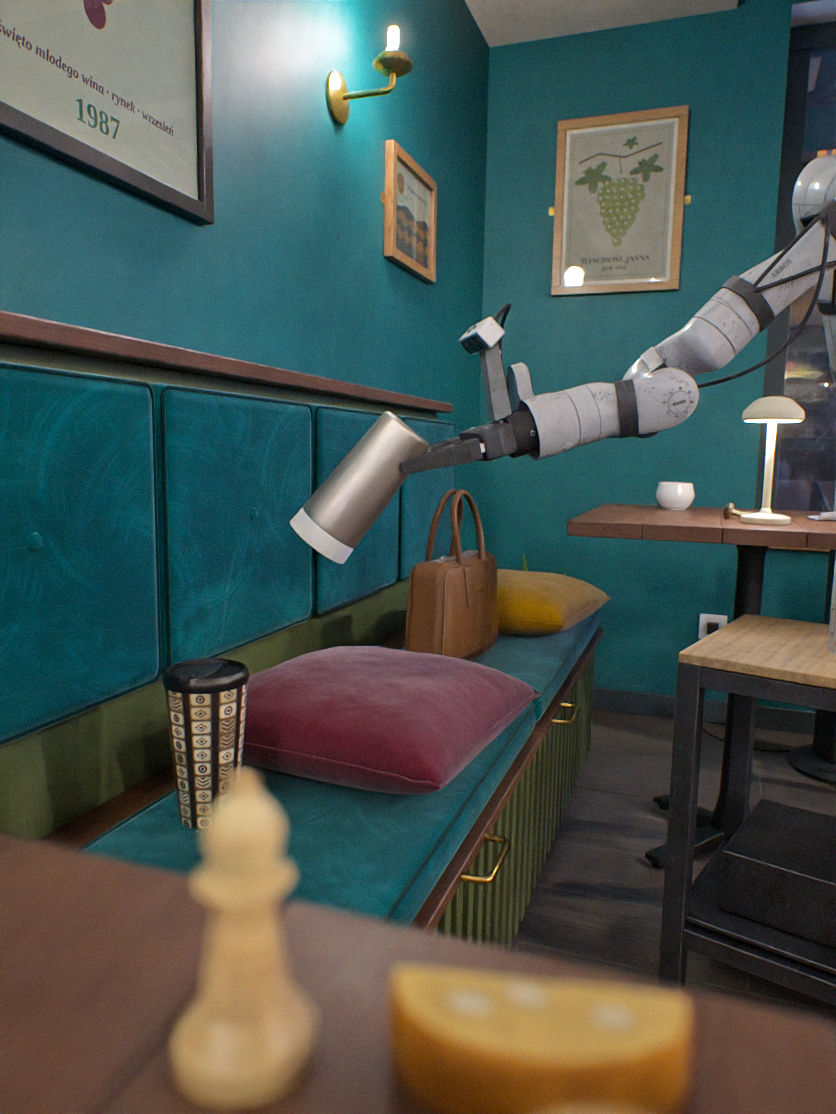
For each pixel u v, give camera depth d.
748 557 1.678
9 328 0.805
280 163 1.421
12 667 0.814
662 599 2.626
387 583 1.793
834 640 1.216
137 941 0.203
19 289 0.906
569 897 1.569
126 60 1.030
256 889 0.155
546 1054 0.145
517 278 2.658
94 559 0.915
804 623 1.427
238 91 1.286
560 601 1.734
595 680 2.735
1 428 0.783
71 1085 0.157
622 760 2.278
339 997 0.184
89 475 0.899
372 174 1.795
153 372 1.085
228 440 1.156
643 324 2.542
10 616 0.808
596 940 1.431
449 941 0.206
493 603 1.623
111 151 1.015
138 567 0.988
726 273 2.444
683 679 1.199
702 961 1.377
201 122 1.171
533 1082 0.144
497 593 1.772
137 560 0.985
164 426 1.024
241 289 1.329
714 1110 0.154
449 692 1.012
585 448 2.651
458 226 2.407
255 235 1.359
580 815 1.926
